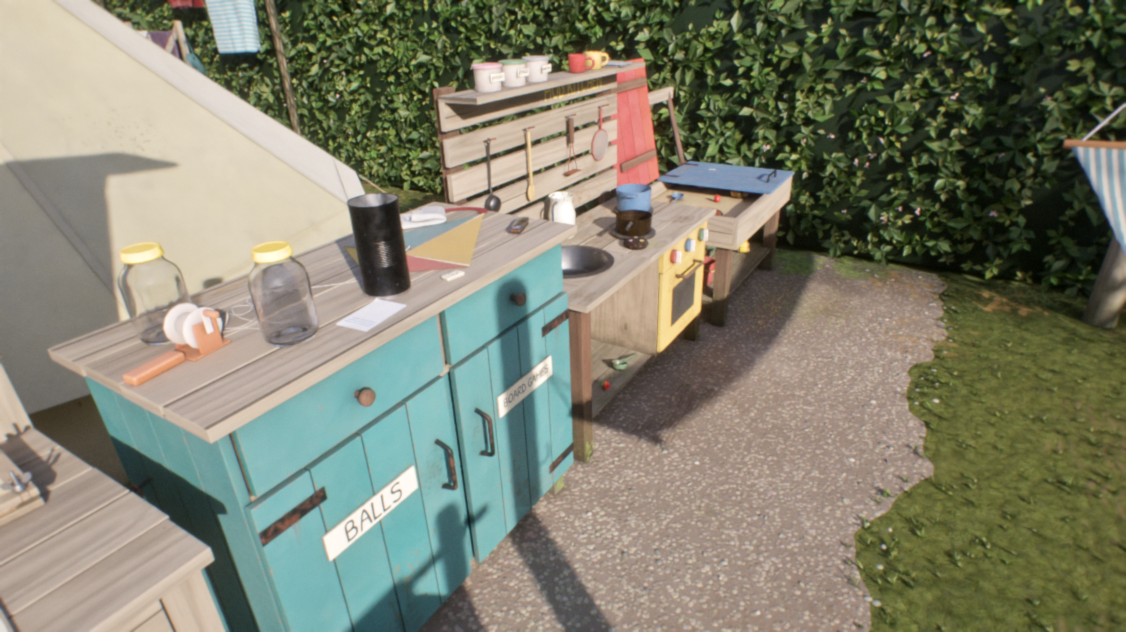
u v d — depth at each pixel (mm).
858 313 3173
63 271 1953
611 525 1953
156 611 846
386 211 1258
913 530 1891
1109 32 2865
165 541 898
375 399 1243
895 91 3409
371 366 1215
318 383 1115
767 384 2627
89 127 2349
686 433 2352
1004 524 1900
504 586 1760
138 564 862
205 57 6300
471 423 1532
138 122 2520
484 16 4542
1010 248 3375
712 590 1725
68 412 1935
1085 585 1701
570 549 1872
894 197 3629
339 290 1380
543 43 4415
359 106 5579
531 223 1748
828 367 2728
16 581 844
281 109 6160
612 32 4108
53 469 1051
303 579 1177
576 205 2679
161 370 1080
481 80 1925
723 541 1880
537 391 1768
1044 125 3135
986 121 3198
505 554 1863
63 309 1907
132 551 883
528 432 1773
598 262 2306
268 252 1085
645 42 3968
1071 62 2953
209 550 886
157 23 6676
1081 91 2977
